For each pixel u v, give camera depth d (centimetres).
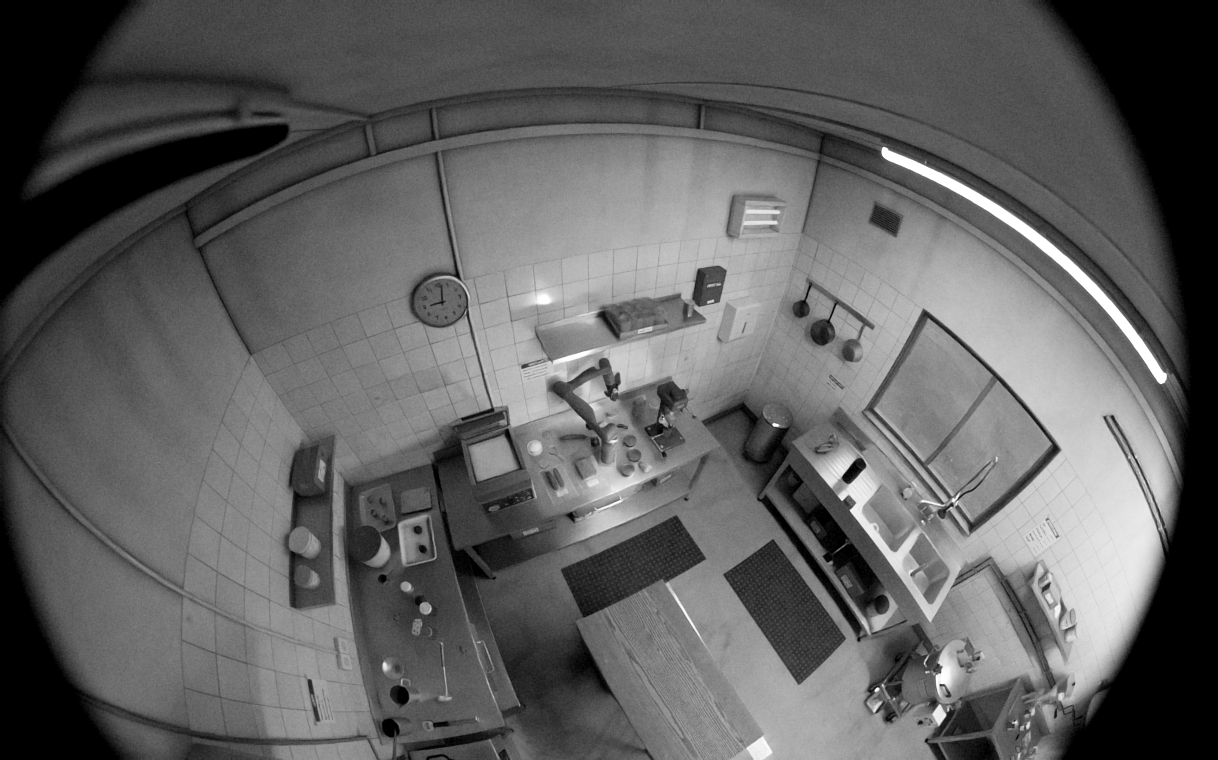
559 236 164.7
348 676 102.7
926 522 162.9
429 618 150.3
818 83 37.5
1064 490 56.8
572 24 27.5
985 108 10.2
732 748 90.4
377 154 103.6
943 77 11.0
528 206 148.0
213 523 68.8
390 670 122.2
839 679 160.1
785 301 274.1
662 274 206.7
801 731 136.3
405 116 98.5
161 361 57.7
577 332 194.9
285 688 60.8
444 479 217.3
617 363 242.1
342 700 86.7
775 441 296.7
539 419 244.6
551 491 213.1
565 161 139.7
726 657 194.4
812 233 222.9
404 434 202.6
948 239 121.3
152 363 52.7
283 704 54.1
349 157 98.4
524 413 236.1
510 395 220.1
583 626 143.2
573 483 217.4
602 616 146.9
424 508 198.8
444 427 213.5
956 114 17.0
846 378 233.4
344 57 21.3
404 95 66.8
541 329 195.9
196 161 11.1
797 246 240.1
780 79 44.7
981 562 115.4
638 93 124.1
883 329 189.9
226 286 98.0
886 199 152.8
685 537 271.0
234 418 100.4
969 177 45.7
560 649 206.5
